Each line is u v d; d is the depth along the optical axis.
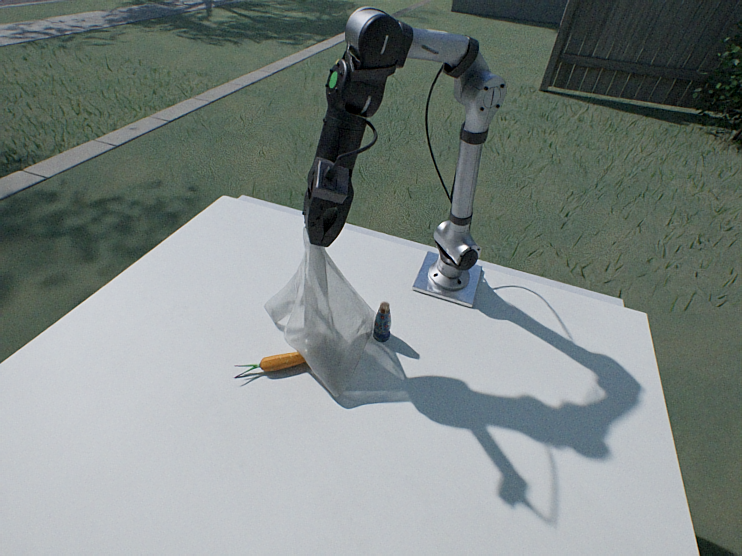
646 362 0.833
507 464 0.658
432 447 0.673
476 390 0.761
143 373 0.750
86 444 0.647
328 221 0.651
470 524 0.589
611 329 0.897
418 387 0.759
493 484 0.634
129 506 0.584
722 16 3.708
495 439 0.690
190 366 0.767
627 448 0.690
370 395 0.741
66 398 0.705
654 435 0.711
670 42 3.948
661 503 0.627
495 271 1.027
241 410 0.705
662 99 4.255
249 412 0.703
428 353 0.820
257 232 1.098
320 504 0.599
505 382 0.778
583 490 0.634
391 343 0.835
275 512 0.588
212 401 0.715
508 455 0.670
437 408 0.728
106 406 0.697
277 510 0.590
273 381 0.752
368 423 0.700
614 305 0.957
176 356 0.782
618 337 0.881
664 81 4.156
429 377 0.777
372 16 0.500
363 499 0.607
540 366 0.811
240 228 1.108
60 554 0.539
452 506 0.606
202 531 0.565
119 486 0.603
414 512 0.597
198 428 0.676
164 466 0.628
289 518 0.583
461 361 0.810
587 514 0.608
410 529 0.580
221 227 1.107
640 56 4.099
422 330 0.866
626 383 0.791
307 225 0.619
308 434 0.679
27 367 0.747
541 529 0.590
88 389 0.720
